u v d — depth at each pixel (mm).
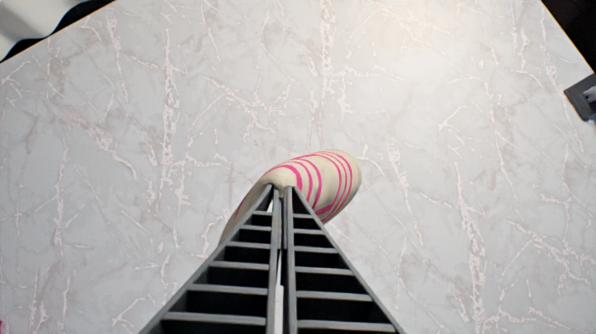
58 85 677
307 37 681
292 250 112
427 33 678
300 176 177
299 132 654
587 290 603
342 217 630
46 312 615
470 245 618
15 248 633
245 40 683
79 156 655
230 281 104
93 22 695
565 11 1654
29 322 613
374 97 661
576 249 614
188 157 651
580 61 664
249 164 647
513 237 619
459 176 636
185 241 629
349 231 626
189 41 685
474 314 602
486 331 597
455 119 652
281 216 143
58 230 636
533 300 603
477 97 657
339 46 677
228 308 95
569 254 613
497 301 604
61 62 684
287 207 136
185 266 623
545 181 632
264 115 660
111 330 609
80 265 626
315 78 669
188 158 651
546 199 627
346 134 652
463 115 653
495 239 619
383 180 638
